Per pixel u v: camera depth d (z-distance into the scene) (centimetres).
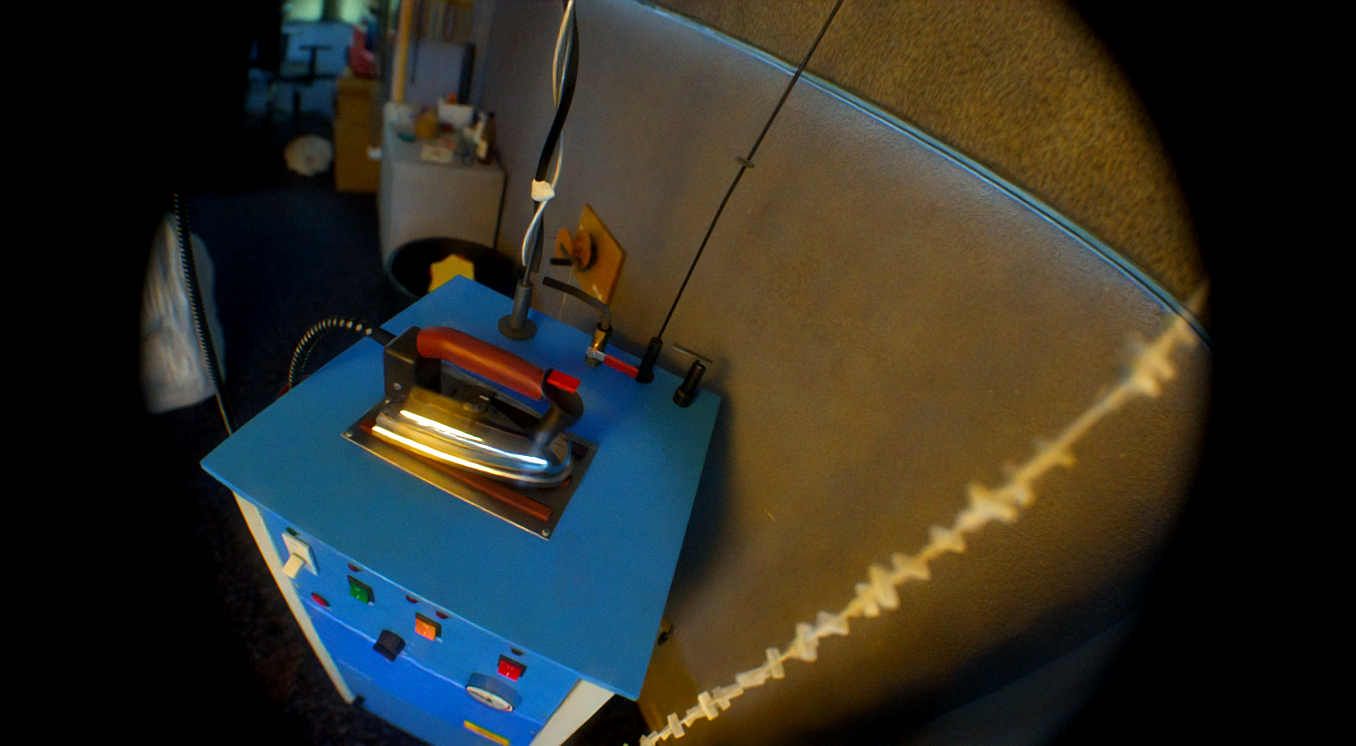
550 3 143.4
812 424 73.7
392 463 49.2
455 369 54.3
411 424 48.2
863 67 54.9
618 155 114.9
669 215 99.8
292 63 283.2
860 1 54.2
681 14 83.0
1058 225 49.8
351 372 55.8
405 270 157.8
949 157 60.7
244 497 40.7
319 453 46.7
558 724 57.1
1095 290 42.6
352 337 190.6
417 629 48.6
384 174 199.7
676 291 100.0
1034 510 48.7
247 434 44.6
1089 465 44.0
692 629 105.5
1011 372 50.1
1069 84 37.9
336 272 215.5
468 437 48.9
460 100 196.4
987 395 52.4
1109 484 42.5
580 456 58.6
